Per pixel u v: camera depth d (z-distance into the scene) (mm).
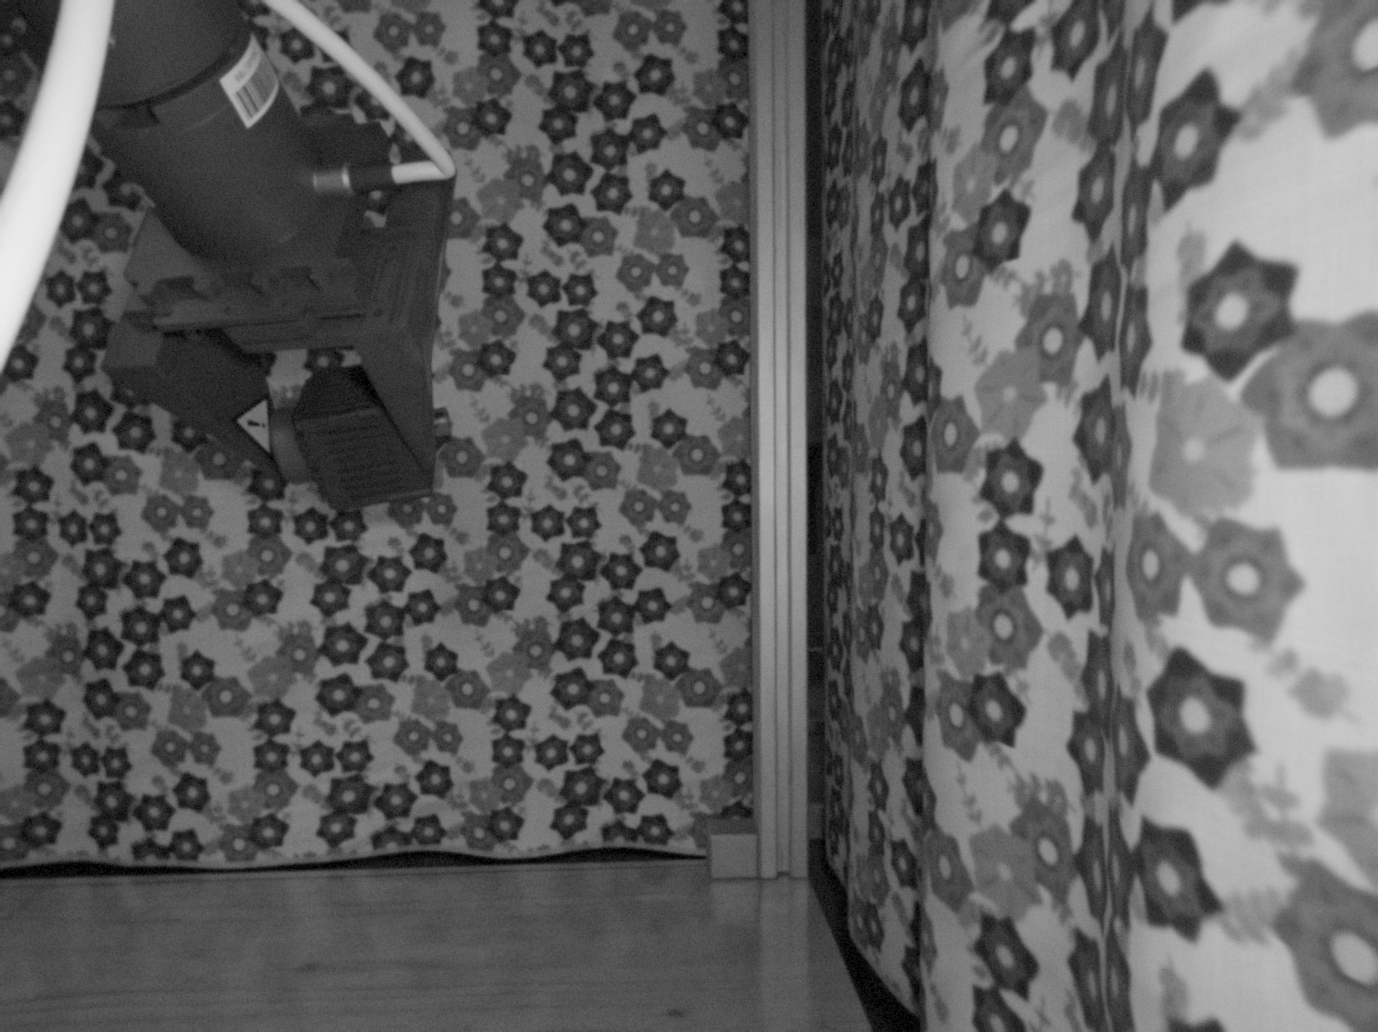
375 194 544
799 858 523
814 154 1243
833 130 508
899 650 392
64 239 532
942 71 294
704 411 546
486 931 467
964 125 281
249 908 494
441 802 566
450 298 542
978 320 276
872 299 417
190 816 547
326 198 296
